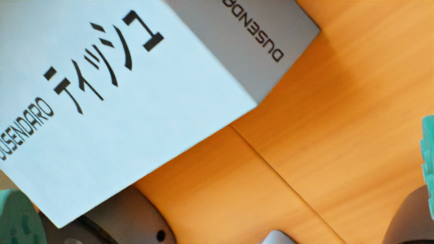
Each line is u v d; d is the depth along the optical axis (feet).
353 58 1.281
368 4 1.200
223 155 1.622
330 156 1.452
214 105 1.229
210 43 1.168
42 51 1.391
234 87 1.179
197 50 1.173
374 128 1.350
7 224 0.373
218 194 1.715
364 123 1.355
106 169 1.516
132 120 1.371
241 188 1.657
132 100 1.336
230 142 1.583
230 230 1.775
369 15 1.211
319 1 1.247
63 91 1.432
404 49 1.215
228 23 1.194
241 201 1.685
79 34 1.303
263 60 1.205
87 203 1.640
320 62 1.325
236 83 1.173
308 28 1.266
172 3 1.157
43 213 1.927
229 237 1.794
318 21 1.273
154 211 1.878
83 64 1.348
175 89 1.256
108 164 1.501
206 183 1.714
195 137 1.304
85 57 1.333
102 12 1.237
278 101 1.437
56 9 1.295
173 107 1.287
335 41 1.279
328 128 1.410
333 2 1.233
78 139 1.505
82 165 1.556
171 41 1.191
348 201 1.501
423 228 1.278
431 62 1.202
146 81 1.283
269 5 1.241
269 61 1.210
